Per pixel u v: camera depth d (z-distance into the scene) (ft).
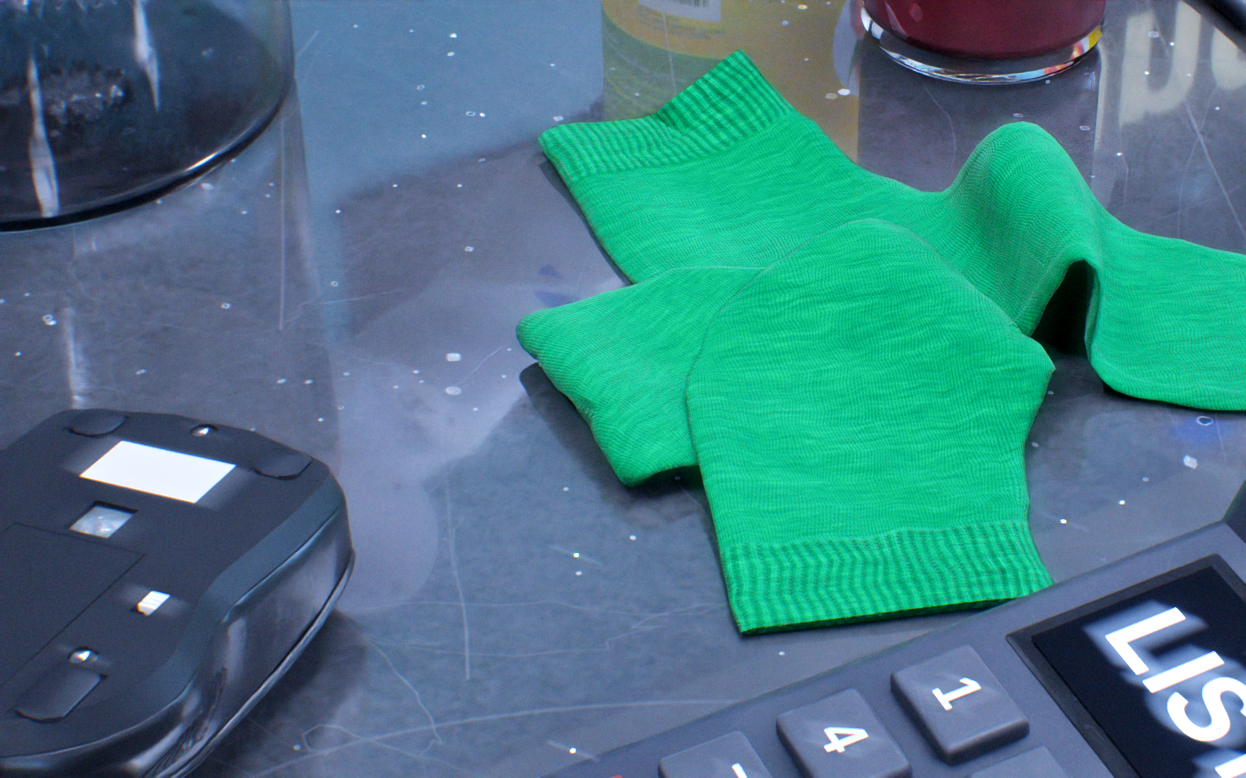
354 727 1.328
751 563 1.436
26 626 1.199
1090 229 1.593
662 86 1.900
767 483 1.486
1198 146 1.846
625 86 1.899
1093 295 1.579
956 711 1.134
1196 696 1.142
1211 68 1.943
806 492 1.486
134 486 1.336
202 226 1.727
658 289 1.626
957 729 1.125
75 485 1.330
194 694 1.197
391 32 1.962
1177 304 1.663
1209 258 1.709
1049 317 1.661
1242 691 1.143
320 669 1.364
